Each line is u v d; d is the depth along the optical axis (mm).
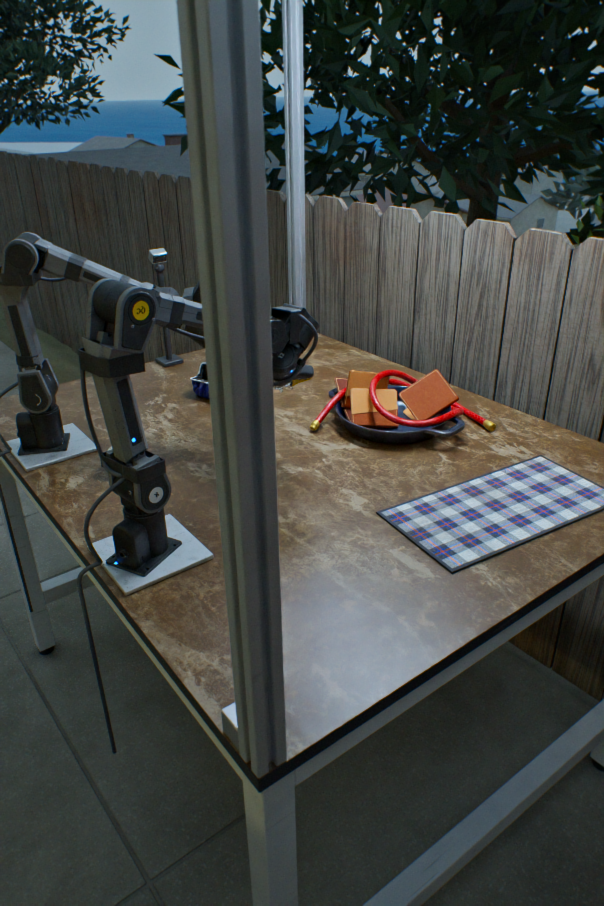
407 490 1284
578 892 1395
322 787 1618
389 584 1039
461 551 1103
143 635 961
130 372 936
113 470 1031
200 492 1291
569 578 1053
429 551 1105
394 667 888
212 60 427
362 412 1495
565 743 1454
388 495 1269
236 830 1527
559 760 1417
